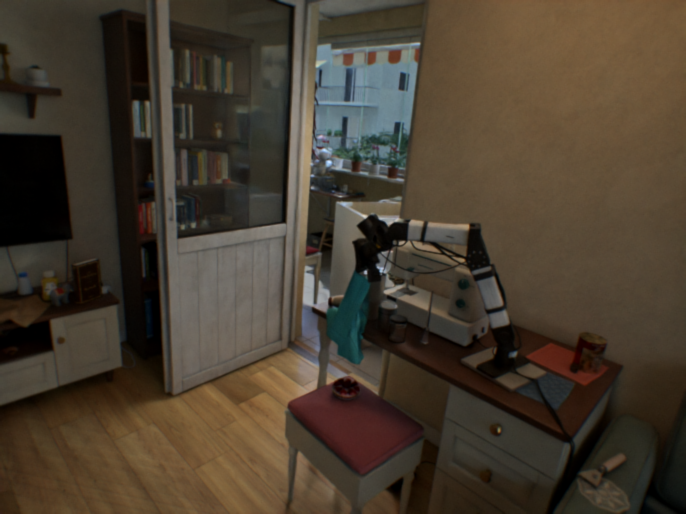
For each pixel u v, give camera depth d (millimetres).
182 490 1745
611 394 1526
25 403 2171
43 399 2211
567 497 1111
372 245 1380
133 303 2615
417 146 1925
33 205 2201
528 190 1616
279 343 2812
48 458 1849
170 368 2266
